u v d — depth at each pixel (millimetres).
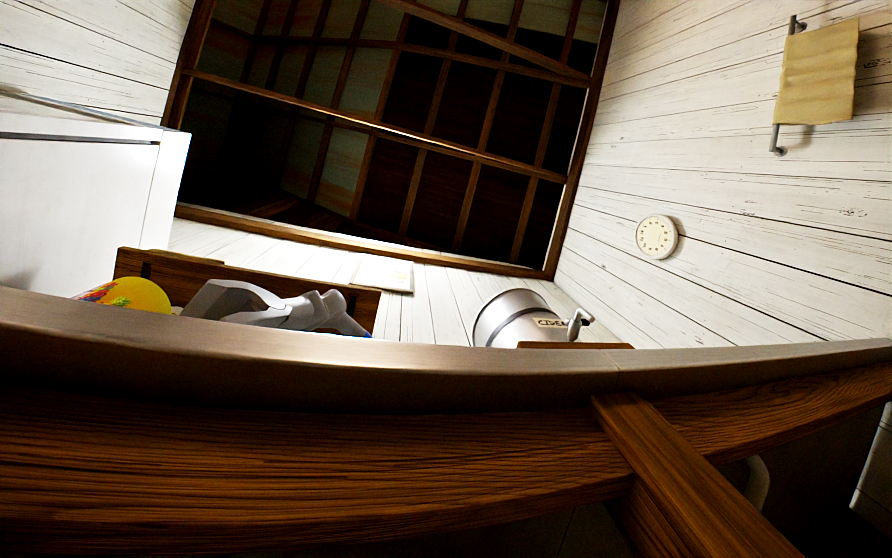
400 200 2768
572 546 274
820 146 915
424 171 2755
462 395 219
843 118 812
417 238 2737
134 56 1239
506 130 2694
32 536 85
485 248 2669
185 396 158
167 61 1437
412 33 2829
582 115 2560
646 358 306
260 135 3450
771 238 1002
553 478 179
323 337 212
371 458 164
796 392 357
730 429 261
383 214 2780
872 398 375
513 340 784
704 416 276
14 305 138
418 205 2748
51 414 122
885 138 757
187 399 158
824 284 821
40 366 131
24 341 129
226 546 110
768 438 260
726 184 1217
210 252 1280
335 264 1588
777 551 138
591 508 278
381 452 169
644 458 195
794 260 917
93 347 141
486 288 1859
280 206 2534
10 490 89
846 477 566
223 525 110
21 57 810
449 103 2759
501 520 158
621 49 2219
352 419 187
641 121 1836
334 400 188
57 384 135
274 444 153
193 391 159
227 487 124
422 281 1709
